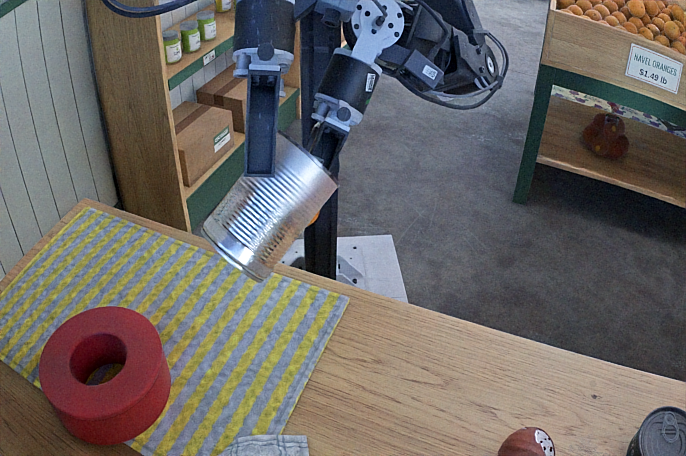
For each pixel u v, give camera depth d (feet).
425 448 1.825
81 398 1.687
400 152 8.129
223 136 6.842
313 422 1.900
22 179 4.902
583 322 5.672
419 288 6.045
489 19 13.148
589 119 7.693
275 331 2.194
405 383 2.035
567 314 5.764
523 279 6.174
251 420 1.881
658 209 7.299
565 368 2.078
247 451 1.724
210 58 5.938
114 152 6.174
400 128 8.669
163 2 6.313
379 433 1.871
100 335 1.919
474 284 6.104
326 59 2.667
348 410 1.941
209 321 2.221
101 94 5.717
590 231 6.862
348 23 1.877
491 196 7.369
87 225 2.660
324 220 3.275
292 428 1.878
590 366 2.081
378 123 8.769
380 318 2.277
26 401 1.857
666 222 7.069
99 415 1.646
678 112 5.600
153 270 2.433
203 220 6.839
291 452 1.769
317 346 2.145
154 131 5.715
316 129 2.025
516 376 2.056
